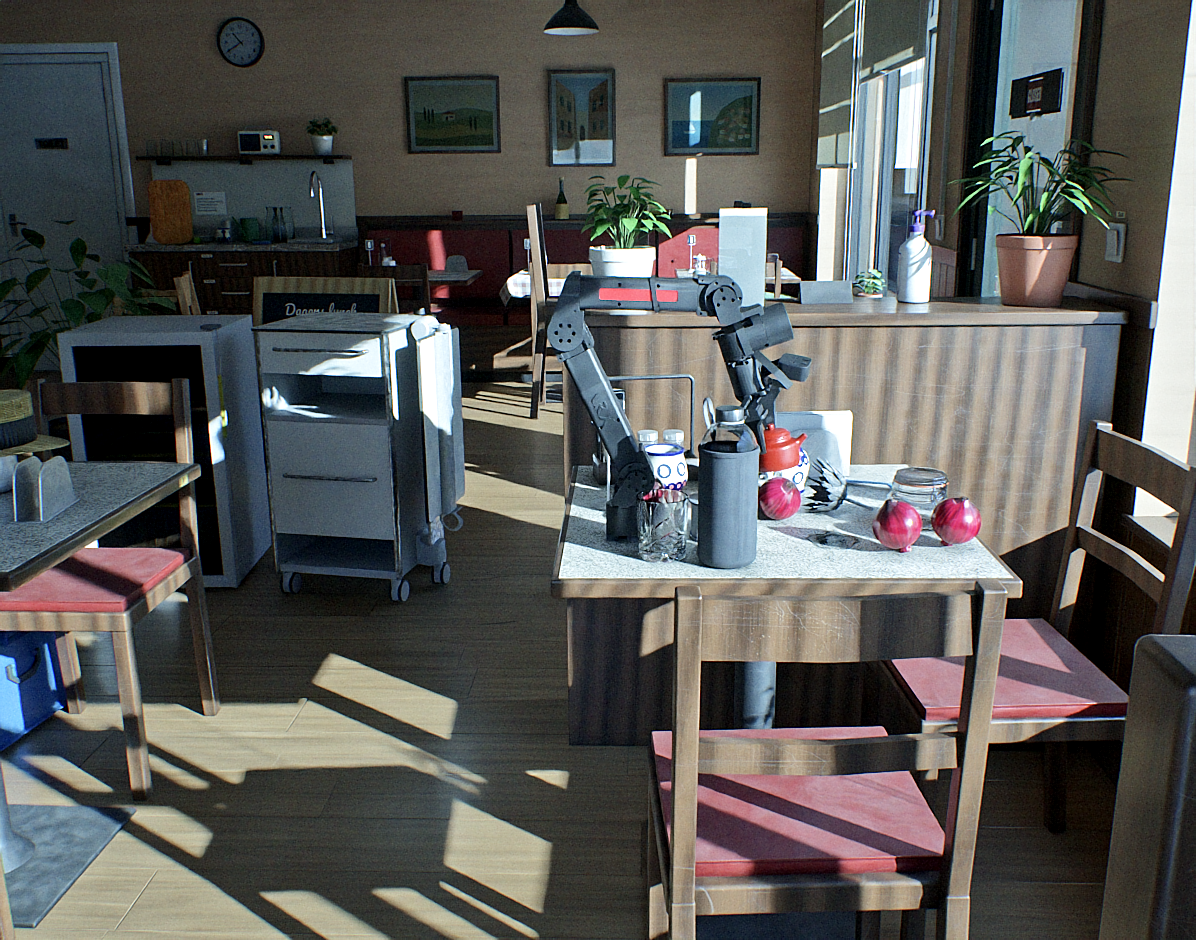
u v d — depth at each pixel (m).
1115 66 2.600
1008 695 1.950
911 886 1.485
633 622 2.667
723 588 1.704
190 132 7.655
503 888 2.207
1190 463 2.440
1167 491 1.933
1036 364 2.478
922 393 2.504
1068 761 2.663
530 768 2.650
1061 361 2.475
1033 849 2.321
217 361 3.627
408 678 3.128
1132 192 2.506
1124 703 1.923
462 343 7.452
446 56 7.468
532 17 7.387
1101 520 2.664
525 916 2.124
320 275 7.337
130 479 2.296
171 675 3.163
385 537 3.599
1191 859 0.290
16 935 2.086
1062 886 2.201
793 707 2.705
